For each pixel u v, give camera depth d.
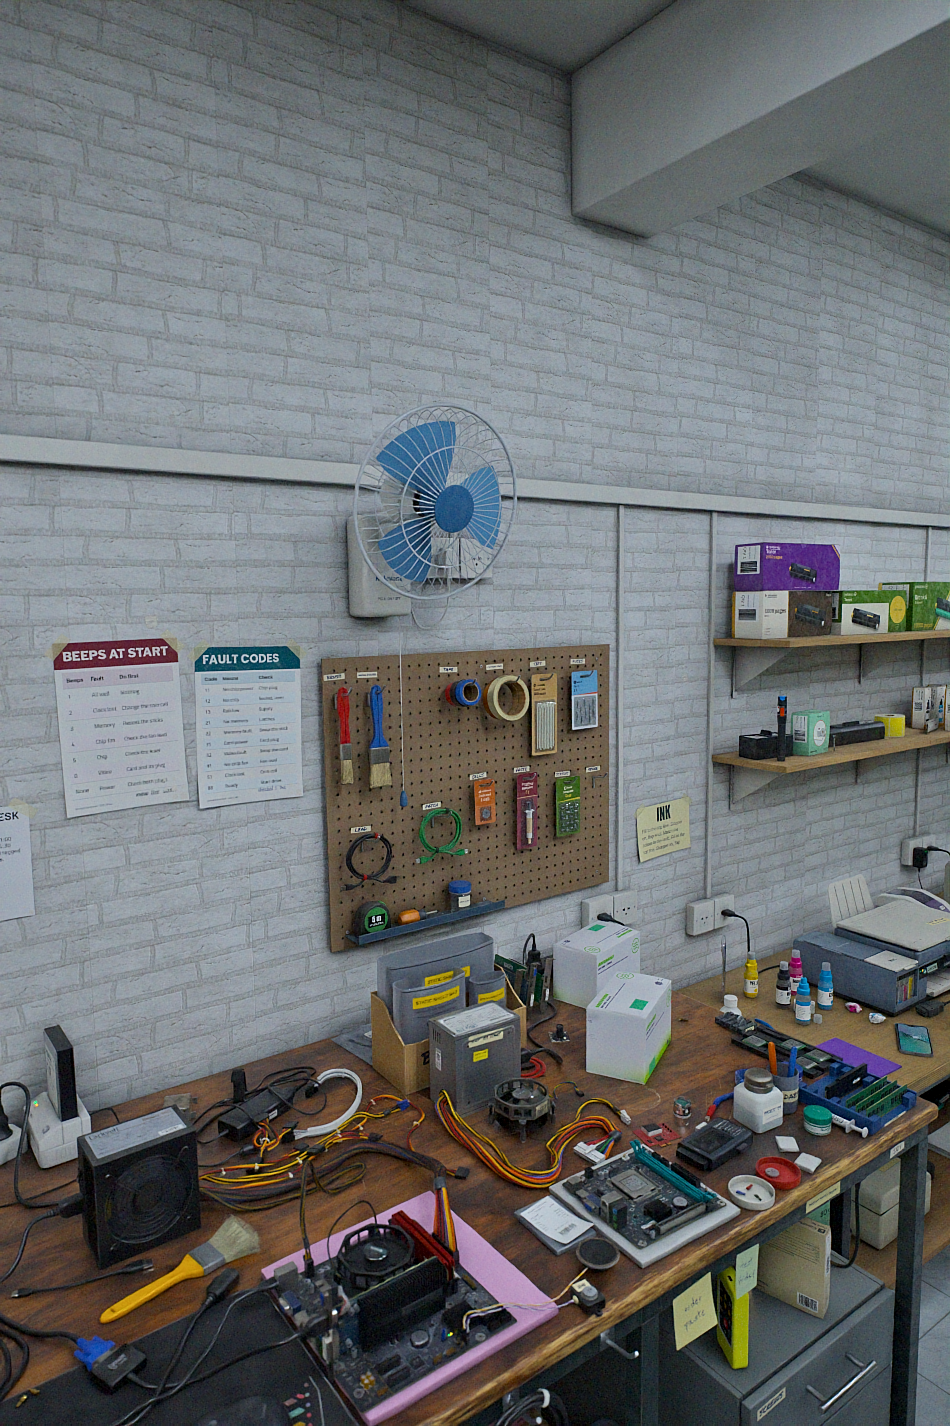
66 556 1.542
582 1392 1.732
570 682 2.194
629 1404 1.240
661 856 2.466
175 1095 1.623
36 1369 1.077
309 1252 1.197
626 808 2.373
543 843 2.187
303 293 1.745
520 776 2.101
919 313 2.963
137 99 1.545
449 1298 1.158
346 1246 1.191
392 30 1.805
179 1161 1.291
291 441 1.756
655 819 2.434
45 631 1.533
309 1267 1.194
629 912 2.368
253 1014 1.812
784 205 2.532
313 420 1.779
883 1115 1.570
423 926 1.929
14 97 1.441
